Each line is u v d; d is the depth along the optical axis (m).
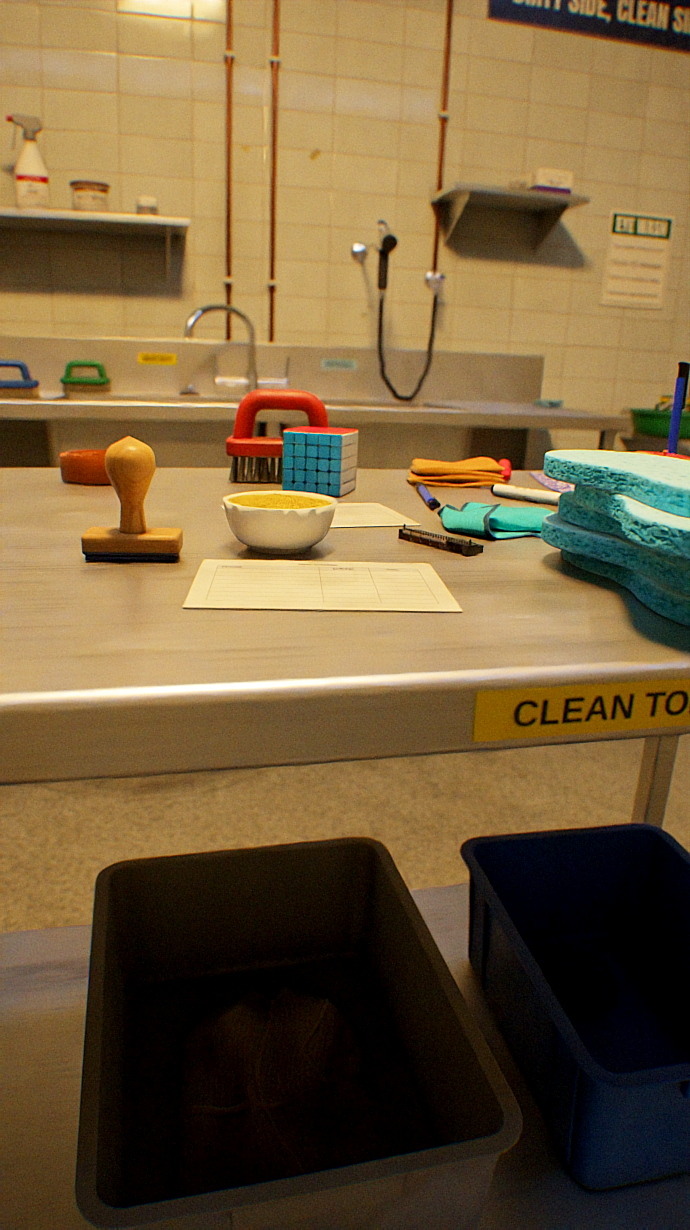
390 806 1.906
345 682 0.334
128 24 2.246
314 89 2.410
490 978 0.966
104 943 0.824
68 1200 0.722
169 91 2.325
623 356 2.906
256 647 0.367
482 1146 0.617
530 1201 0.740
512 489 0.818
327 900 1.033
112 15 2.230
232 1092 0.797
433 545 0.583
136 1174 0.748
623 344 2.891
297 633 0.388
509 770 2.099
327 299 2.615
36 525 0.610
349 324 2.655
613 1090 0.692
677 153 2.718
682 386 0.704
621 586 0.498
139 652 0.355
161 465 2.107
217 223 2.469
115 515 0.659
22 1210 0.710
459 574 0.511
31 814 1.807
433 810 1.895
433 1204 0.639
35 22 2.193
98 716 0.311
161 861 0.966
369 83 2.439
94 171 2.348
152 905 0.974
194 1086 0.810
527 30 2.489
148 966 0.994
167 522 0.638
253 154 2.430
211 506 0.715
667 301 2.878
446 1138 0.763
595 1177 0.740
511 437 2.907
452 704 0.346
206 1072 0.824
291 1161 0.728
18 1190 0.728
